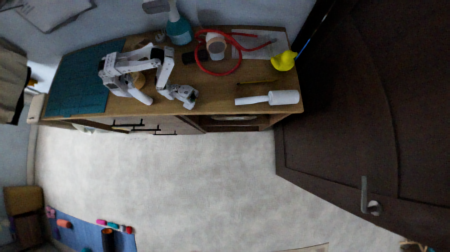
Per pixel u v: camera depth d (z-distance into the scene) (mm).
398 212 205
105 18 446
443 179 116
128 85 378
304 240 1089
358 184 367
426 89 168
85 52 565
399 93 245
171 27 463
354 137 416
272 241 1097
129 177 1226
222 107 492
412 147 209
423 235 113
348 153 441
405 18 172
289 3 457
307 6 458
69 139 1301
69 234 1003
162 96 502
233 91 506
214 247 1084
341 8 382
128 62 255
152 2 298
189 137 1323
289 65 481
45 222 994
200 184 1225
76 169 1221
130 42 570
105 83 272
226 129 1233
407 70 212
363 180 298
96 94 503
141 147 1297
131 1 403
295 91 452
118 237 1063
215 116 722
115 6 404
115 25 501
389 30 234
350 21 360
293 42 683
